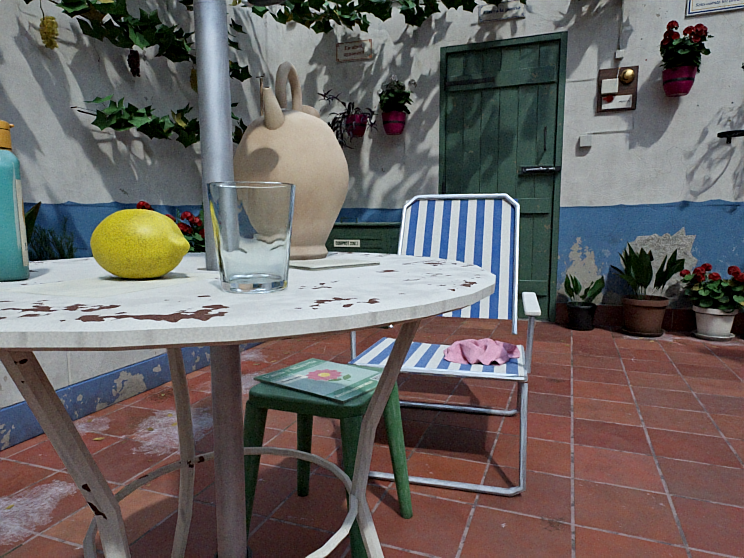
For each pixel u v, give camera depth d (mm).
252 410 1140
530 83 3703
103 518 498
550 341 3245
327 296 419
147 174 3019
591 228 3665
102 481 489
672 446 1773
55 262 748
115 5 2564
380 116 4117
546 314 3867
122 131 2844
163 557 1206
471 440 1816
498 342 1756
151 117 2862
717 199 3380
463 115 3920
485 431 1895
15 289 466
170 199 3197
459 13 3813
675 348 3072
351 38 4127
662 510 1391
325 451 1735
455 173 3984
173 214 3226
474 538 1268
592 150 3605
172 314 344
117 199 2828
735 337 3348
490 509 1392
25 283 510
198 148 3416
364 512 708
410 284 491
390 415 1288
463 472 1591
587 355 2923
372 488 1500
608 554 1211
